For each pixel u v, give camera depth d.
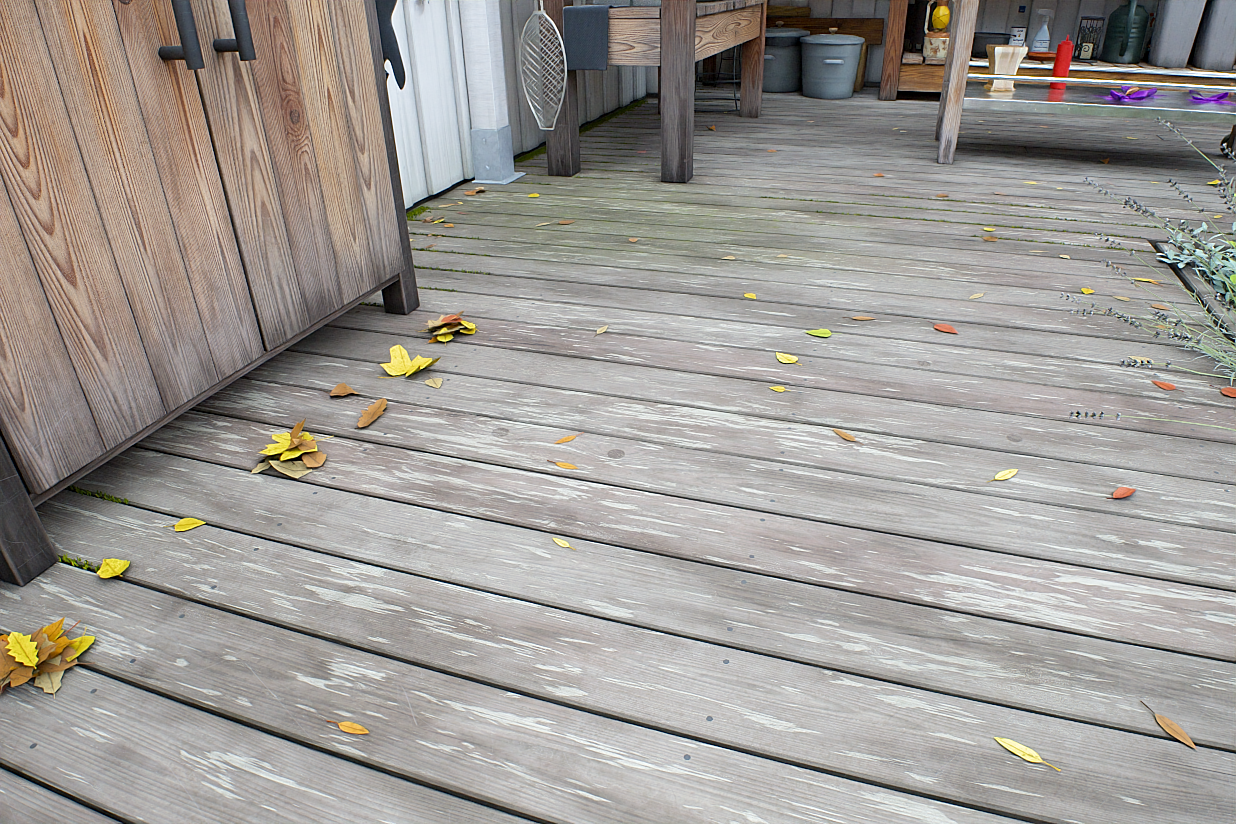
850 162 2.826
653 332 1.533
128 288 0.985
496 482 1.095
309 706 0.762
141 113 0.963
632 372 1.383
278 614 0.875
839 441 1.169
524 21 2.858
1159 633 0.813
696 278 1.791
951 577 0.902
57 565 0.953
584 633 0.842
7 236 0.828
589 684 0.781
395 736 0.730
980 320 1.551
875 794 0.666
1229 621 0.823
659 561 0.942
